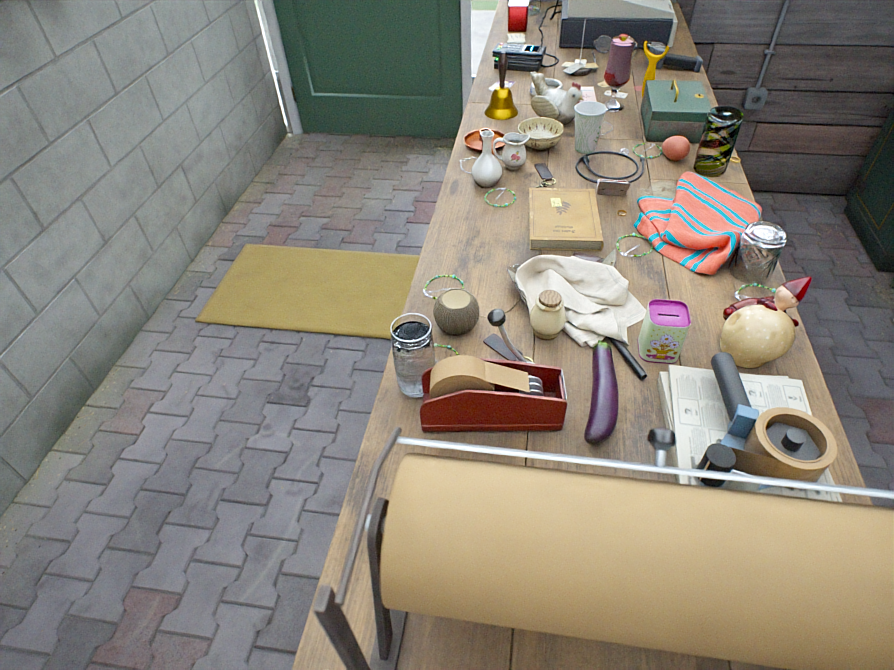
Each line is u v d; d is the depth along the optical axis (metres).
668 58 1.839
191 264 2.740
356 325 2.394
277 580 1.674
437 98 3.370
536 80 1.605
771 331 0.912
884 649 0.458
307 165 3.374
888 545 0.478
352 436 2.015
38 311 1.917
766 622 0.467
